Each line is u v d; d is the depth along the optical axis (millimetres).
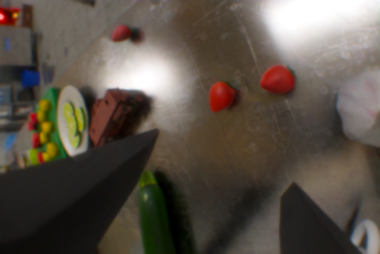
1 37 2001
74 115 332
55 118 392
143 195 229
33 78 2416
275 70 142
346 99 110
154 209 226
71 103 343
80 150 339
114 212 55
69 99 345
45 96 417
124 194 57
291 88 146
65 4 1886
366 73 100
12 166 1183
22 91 2734
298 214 65
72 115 332
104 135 268
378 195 127
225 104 172
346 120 113
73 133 336
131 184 60
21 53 2255
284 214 73
